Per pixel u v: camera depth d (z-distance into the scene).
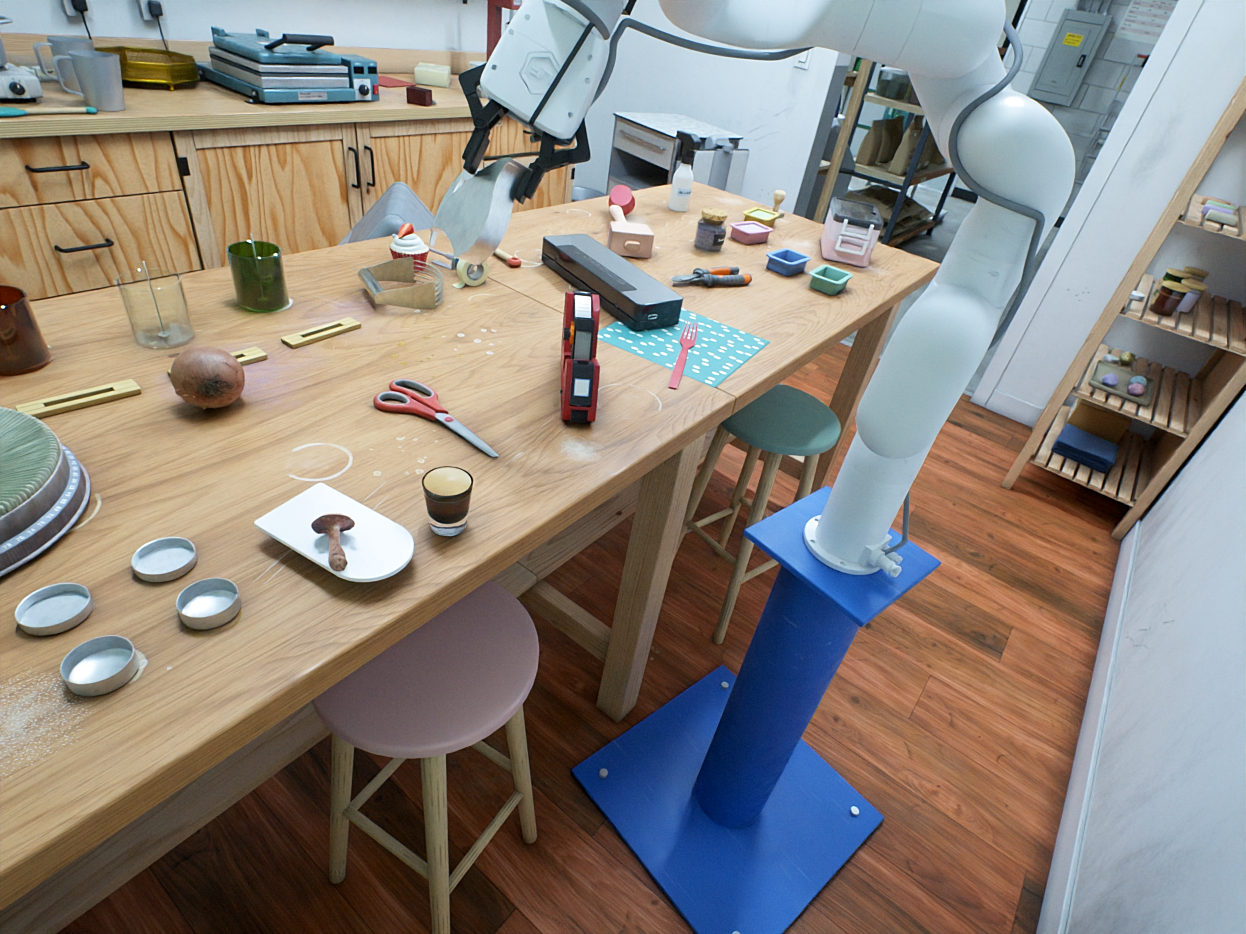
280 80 2.105
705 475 1.709
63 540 0.629
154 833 1.044
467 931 1.204
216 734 0.507
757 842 1.393
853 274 1.624
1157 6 5.732
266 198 2.170
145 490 0.696
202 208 2.031
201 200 2.019
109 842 1.025
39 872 0.438
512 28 0.641
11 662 0.526
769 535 1.020
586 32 0.635
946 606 2.070
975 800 1.559
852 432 2.843
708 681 1.697
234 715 0.519
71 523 0.635
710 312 1.302
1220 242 2.491
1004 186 0.661
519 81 0.650
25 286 1.789
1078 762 1.647
